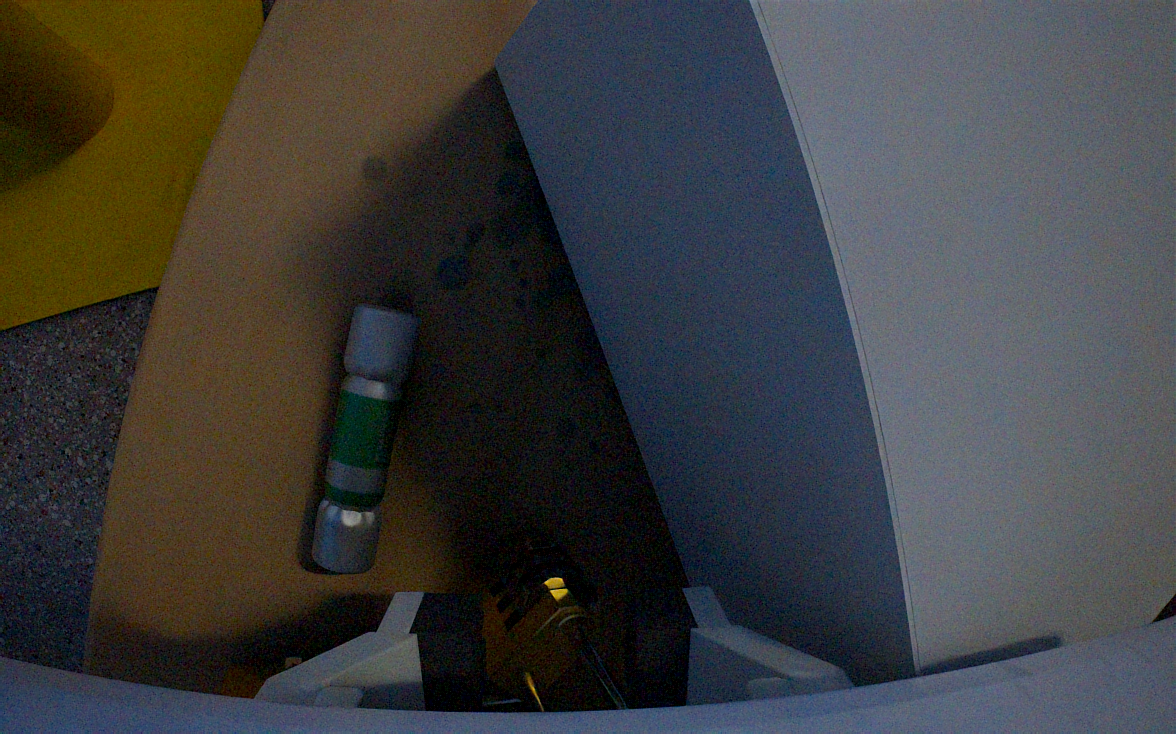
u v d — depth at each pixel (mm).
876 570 76
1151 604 100
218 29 705
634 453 157
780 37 55
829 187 59
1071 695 56
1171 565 100
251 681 121
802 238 63
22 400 704
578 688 163
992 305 69
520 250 140
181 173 724
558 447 150
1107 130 73
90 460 748
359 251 130
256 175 121
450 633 96
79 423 737
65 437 732
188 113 713
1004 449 73
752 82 59
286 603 136
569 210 125
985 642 80
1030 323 71
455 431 142
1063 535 82
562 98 104
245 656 135
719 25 59
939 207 64
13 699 52
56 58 502
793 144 58
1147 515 92
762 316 77
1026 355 72
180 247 118
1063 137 69
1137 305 80
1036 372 73
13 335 688
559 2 88
